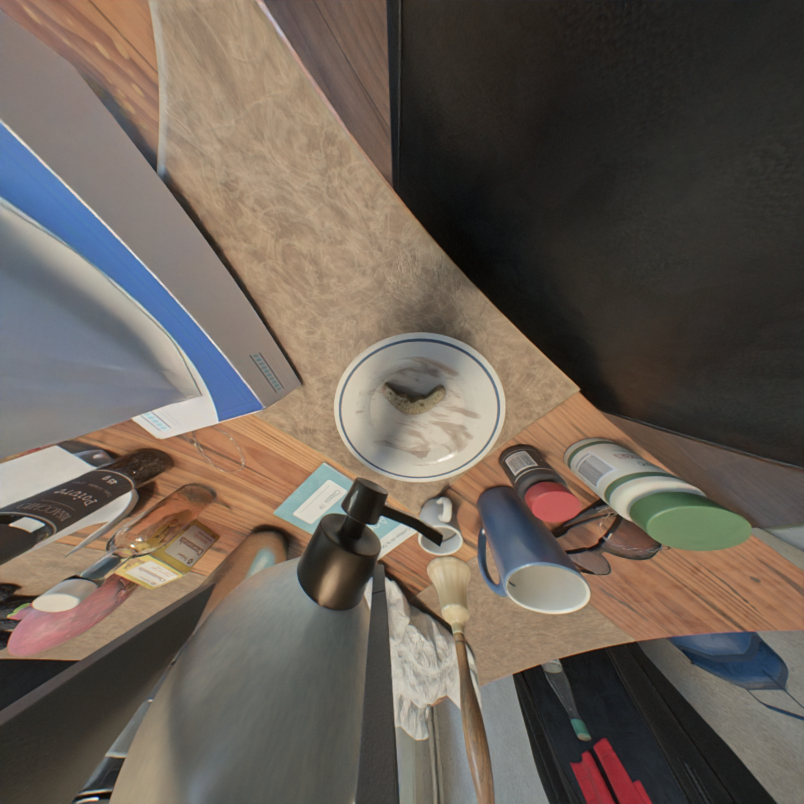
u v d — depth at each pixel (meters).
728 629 0.378
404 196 0.227
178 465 0.314
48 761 0.055
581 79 0.104
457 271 0.197
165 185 0.189
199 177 0.185
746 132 0.095
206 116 0.173
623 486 0.215
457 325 0.217
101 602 0.345
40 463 0.280
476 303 0.208
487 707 1.600
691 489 0.204
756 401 0.157
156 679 0.071
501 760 1.482
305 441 0.288
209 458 0.308
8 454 0.129
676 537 0.203
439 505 0.295
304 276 0.205
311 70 0.691
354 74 0.687
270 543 0.341
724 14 0.086
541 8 0.101
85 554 0.383
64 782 0.059
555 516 0.224
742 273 0.118
